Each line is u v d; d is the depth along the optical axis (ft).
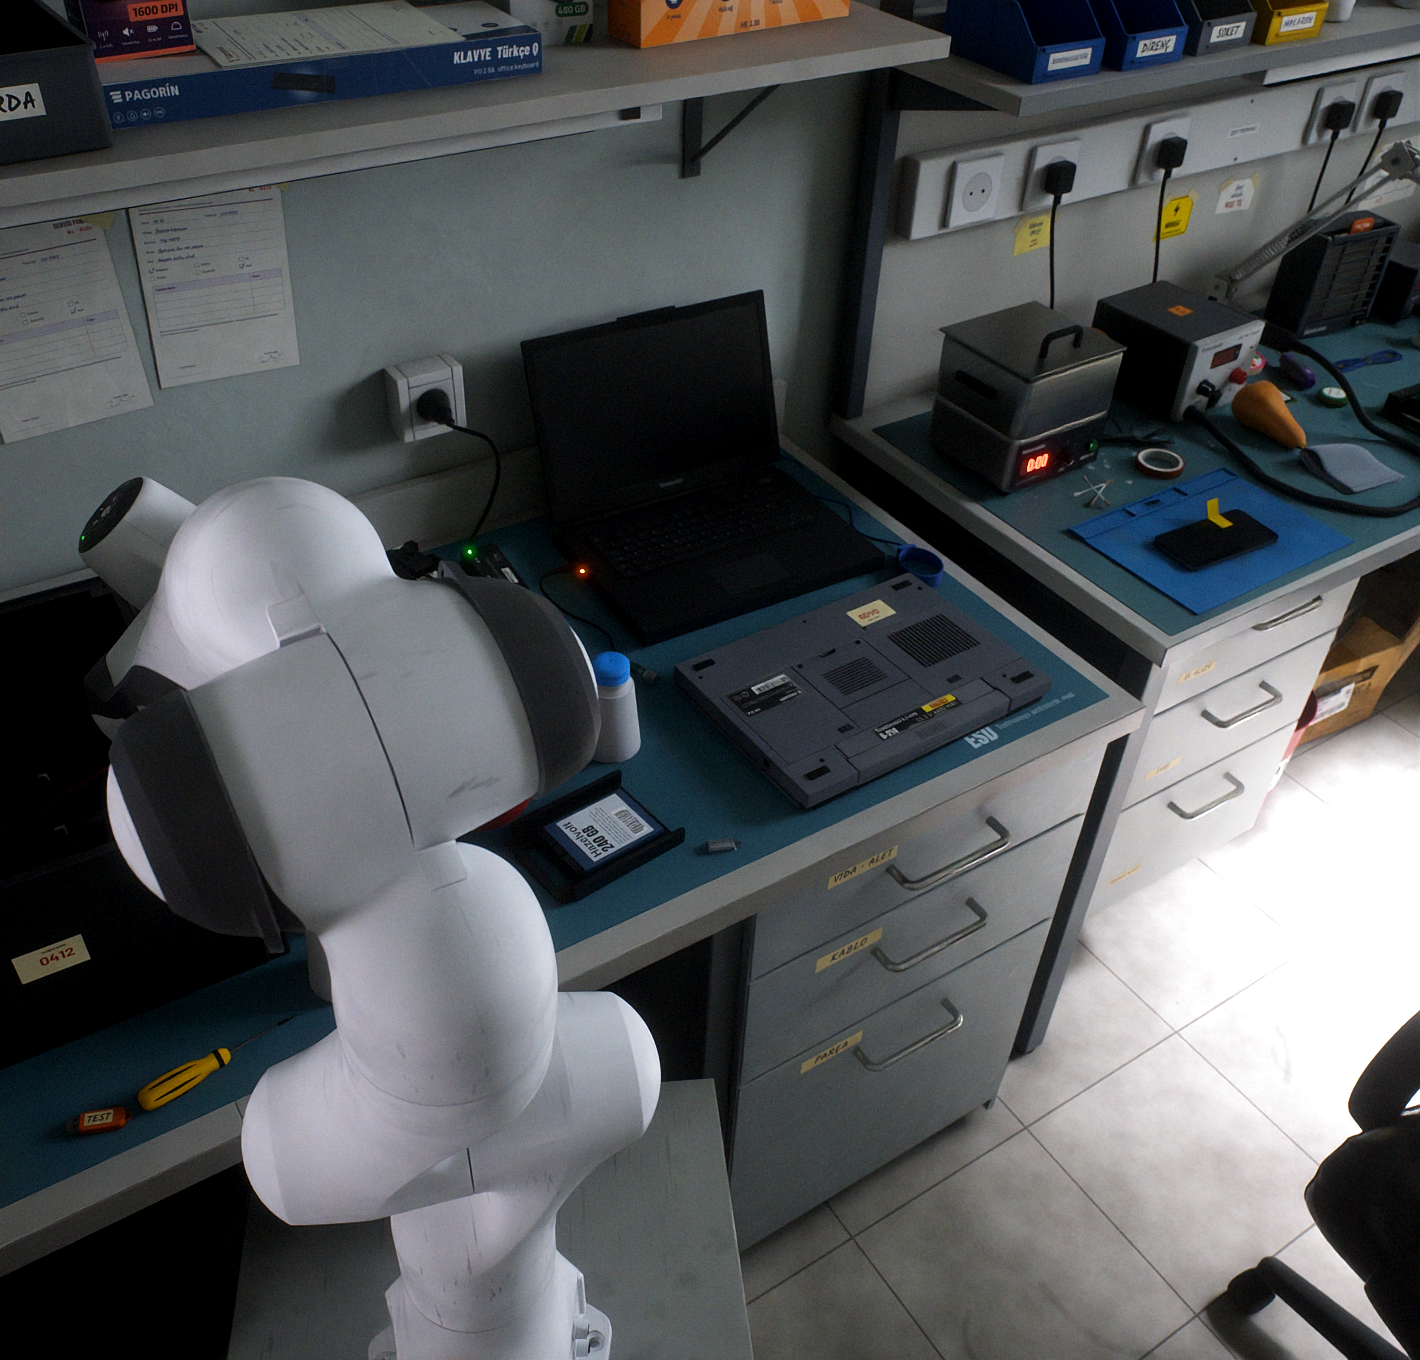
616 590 5.053
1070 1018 7.062
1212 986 7.251
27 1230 3.141
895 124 5.418
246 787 1.763
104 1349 5.615
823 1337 5.736
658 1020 5.405
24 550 4.619
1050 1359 5.690
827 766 4.302
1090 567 5.344
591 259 5.197
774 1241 6.064
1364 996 7.226
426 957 1.871
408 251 4.769
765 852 4.137
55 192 3.253
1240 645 5.712
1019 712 4.689
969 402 5.667
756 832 4.202
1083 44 4.836
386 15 3.979
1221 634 5.130
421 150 3.772
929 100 5.169
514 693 1.900
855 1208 6.199
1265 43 5.360
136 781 1.751
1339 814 8.312
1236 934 7.539
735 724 4.449
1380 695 9.233
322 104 3.691
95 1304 5.759
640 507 5.487
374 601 1.999
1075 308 6.750
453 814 1.902
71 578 4.712
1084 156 6.026
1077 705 4.727
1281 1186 6.343
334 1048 2.461
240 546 1.971
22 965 3.304
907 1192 6.268
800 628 4.868
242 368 4.672
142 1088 3.372
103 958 3.430
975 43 5.015
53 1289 5.804
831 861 4.159
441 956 1.873
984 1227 6.144
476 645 1.904
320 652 1.871
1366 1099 4.787
